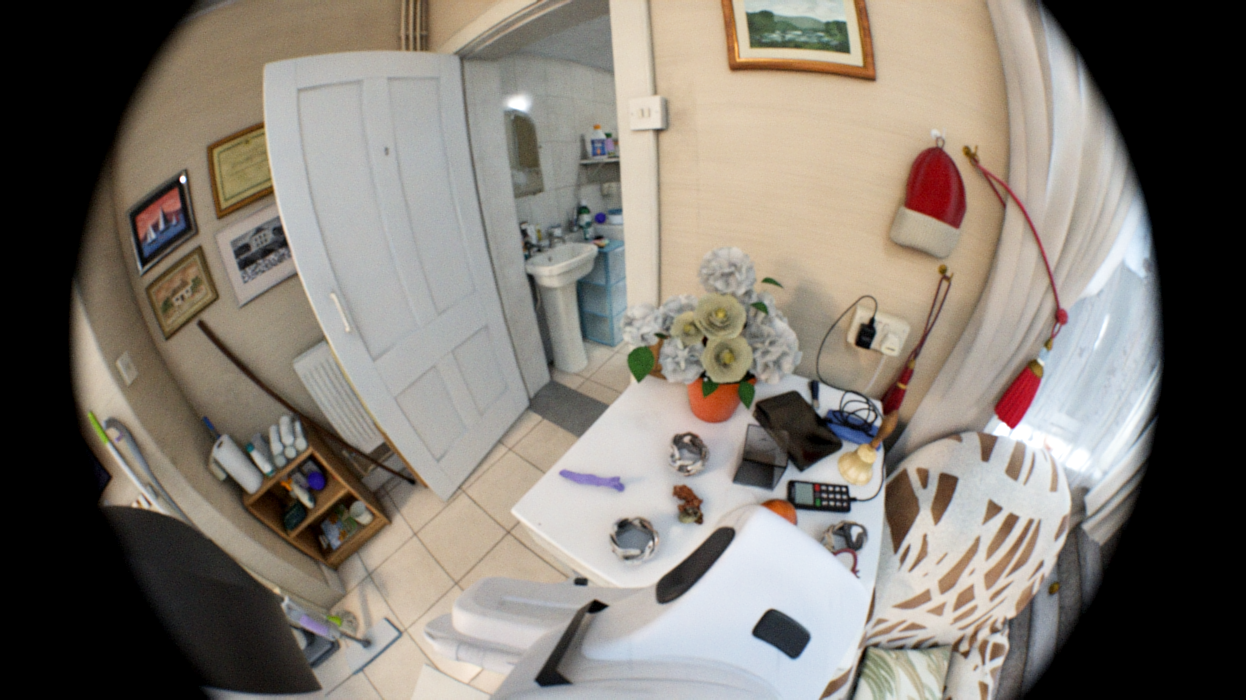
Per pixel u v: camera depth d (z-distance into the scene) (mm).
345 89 499
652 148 672
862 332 559
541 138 1648
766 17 353
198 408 420
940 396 444
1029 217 159
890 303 540
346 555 893
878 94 335
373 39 614
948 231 348
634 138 685
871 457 402
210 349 481
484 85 1004
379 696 369
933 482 363
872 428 496
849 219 520
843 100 390
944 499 319
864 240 520
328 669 360
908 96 293
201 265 387
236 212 479
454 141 976
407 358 1029
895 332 529
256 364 690
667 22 470
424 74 720
